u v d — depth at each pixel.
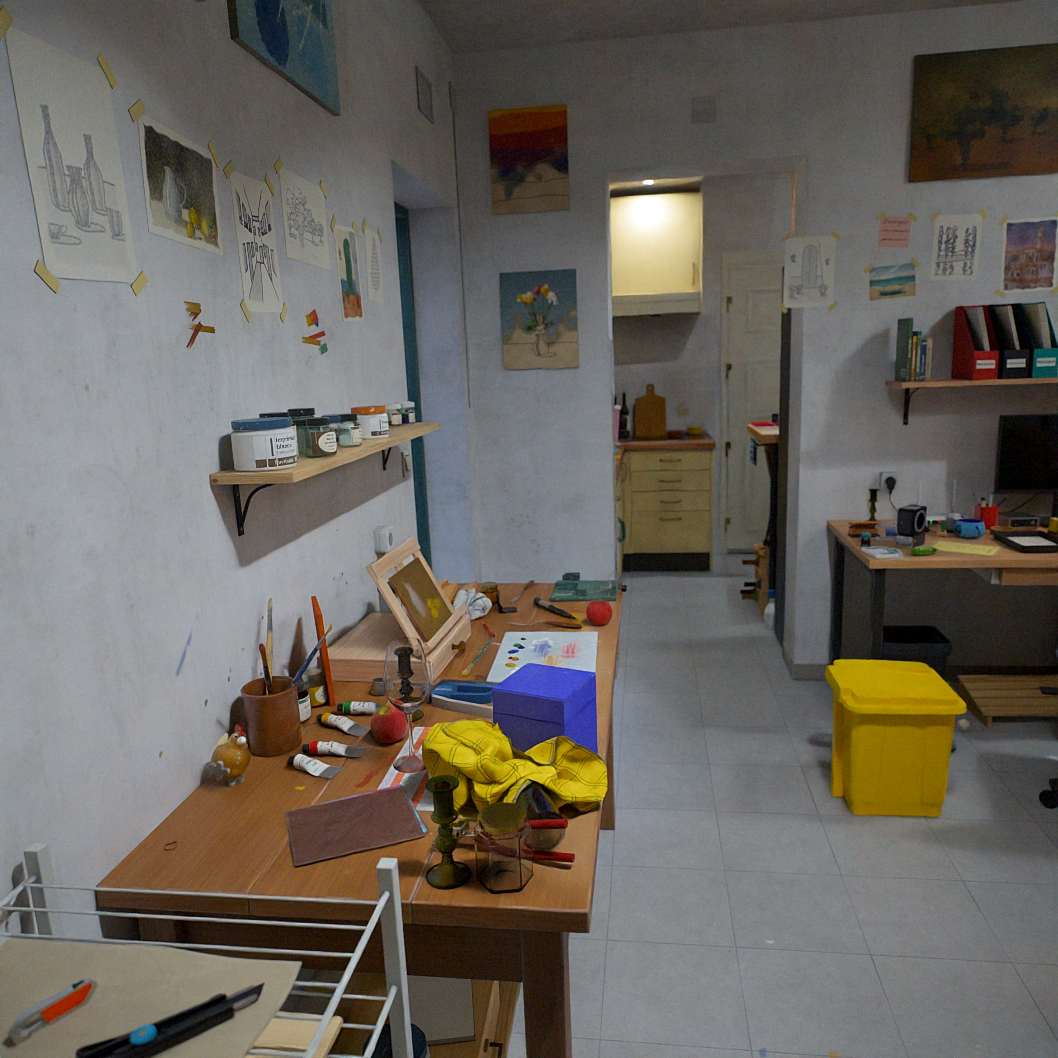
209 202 1.526
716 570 5.836
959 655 3.747
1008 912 2.251
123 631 1.265
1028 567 2.907
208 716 1.504
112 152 1.250
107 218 1.236
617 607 2.380
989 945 2.132
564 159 3.513
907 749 2.656
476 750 1.337
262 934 1.238
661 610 4.990
